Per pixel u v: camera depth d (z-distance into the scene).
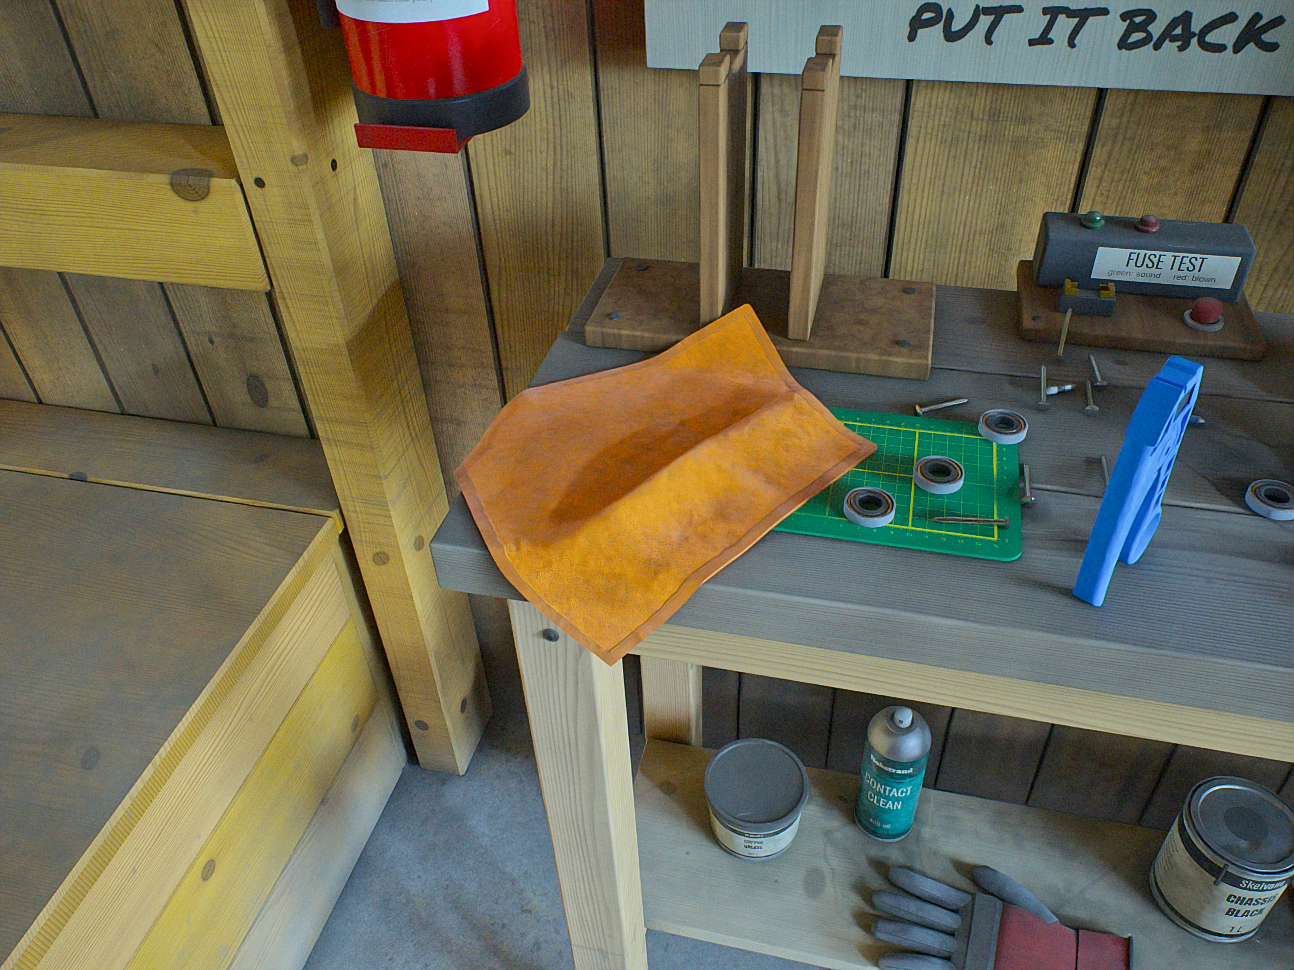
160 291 1.256
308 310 1.046
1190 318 0.761
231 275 1.036
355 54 0.832
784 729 1.505
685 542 0.612
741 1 0.847
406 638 1.362
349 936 1.367
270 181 0.958
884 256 1.003
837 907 1.063
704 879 1.092
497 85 0.849
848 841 1.120
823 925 1.049
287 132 0.921
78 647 1.075
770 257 1.031
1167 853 1.030
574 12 0.926
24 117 1.120
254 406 1.343
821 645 0.598
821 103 0.642
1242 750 0.626
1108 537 0.532
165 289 1.258
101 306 1.295
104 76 1.082
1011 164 0.919
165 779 0.976
